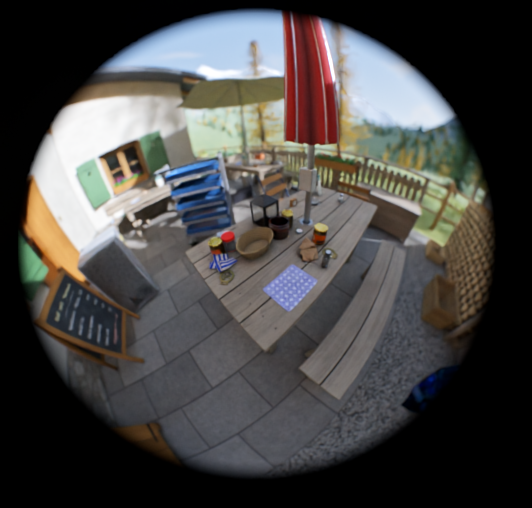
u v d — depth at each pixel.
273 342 0.454
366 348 0.563
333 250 0.754
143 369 0.828
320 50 0.276
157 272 1.763
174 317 1.269
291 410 0.619
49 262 0.879
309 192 0.826
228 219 2.006
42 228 0.749
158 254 2.054
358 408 0.508
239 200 3.068
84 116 1.000
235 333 1.140
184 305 1.376
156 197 2.182
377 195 1.712
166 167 1.390
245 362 0.943
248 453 0.366
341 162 2.212
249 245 0.853
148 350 0.981
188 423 0.529
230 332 1.149
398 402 0.407
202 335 1.132
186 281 1.619
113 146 1.810
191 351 1.014
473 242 0.591
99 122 1.317
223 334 1.137
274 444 0.419
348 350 0.584
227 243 0.788
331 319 1.125
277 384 0.789
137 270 1.222
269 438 0.461
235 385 0.801
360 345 0.586
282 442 0.426
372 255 1.598
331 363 0.555
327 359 0.576
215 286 0.664
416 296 1.038
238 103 2.569
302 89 0.418
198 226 1.963
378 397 0.516
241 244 0.812
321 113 0.463
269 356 0.967
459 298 0.593
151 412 0.535
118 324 0.906
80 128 1.077
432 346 0.599
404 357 0.667
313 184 0.784
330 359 0.572
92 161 1.585
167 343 1.056
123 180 2.292
